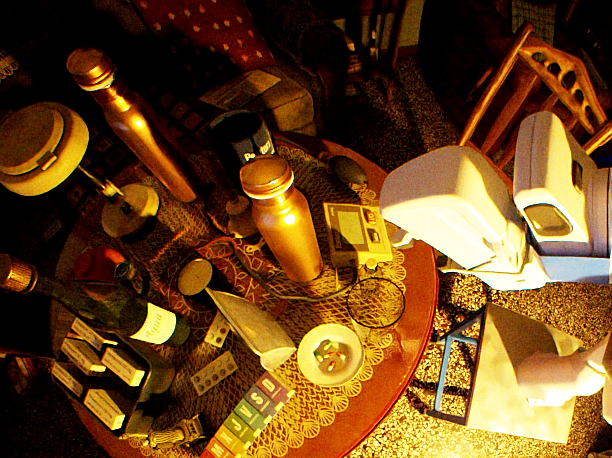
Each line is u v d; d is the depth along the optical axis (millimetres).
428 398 1217
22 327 325
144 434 218
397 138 876
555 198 79
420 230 154
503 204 126
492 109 663
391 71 594
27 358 501
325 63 339
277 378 356
